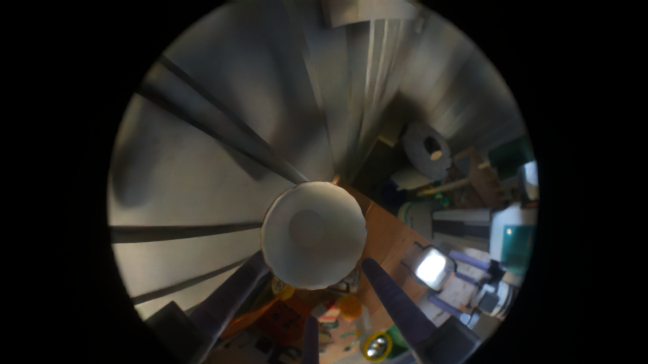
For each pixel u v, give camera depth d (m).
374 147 1.249
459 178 0.617
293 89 0.078
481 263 0.075
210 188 0.067
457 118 0.381
